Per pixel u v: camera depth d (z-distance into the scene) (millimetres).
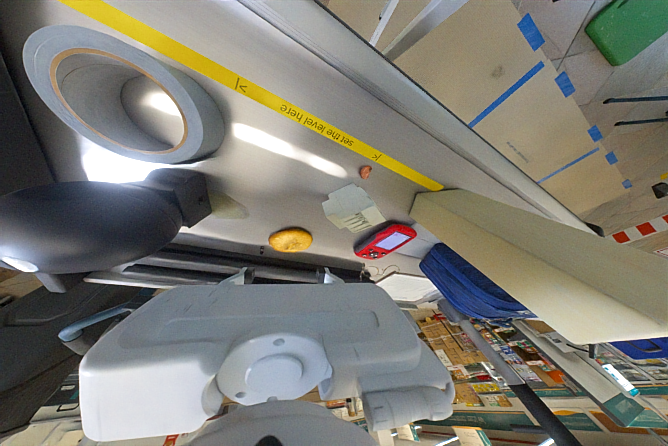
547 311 121
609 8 648
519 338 1892
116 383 65
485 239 158
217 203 235
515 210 181
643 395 3937
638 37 715
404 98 148
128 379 66
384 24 562
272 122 170
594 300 98
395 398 74
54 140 165
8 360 875
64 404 1474
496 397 5780
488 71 773
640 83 865
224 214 250
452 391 81
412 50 701
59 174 189
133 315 95
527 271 129
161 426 71
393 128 183
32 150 162
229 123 167
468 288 263
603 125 1010
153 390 68
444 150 207
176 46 128
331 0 591
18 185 166
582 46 740
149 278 289
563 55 757
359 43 122
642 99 819
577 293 105
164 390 68
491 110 893
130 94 146
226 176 208
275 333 83
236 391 83
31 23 115
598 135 1051
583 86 852
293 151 192
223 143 180
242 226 273
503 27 675
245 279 171
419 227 312
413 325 1191
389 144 196
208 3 115
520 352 2611
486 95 842
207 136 144
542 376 2332
